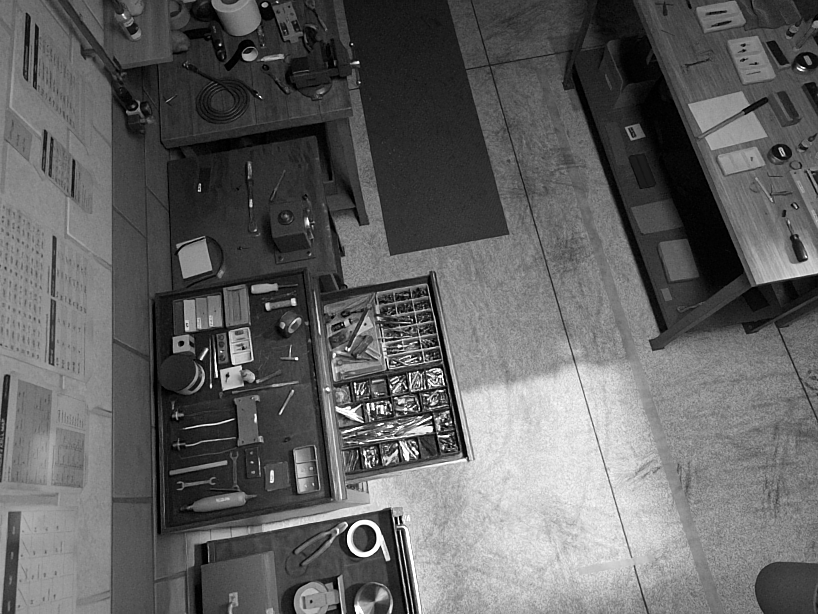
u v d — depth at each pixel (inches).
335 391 65.79
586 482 93.98
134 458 55.93
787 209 70.85
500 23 127.51
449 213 111.80
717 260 96.63
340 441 63.27
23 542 38.64
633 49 112.53
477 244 109.50
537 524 92.18
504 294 105.79
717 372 99.04
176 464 58.69
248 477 57.51
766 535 90.09
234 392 60.61
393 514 64.10
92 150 58.62
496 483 94.60
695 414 96.83
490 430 97.56
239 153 79.04
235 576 59.54
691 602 87.47
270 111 78.77
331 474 56.83
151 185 72.88
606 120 107.30
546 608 88.10
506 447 96.48
